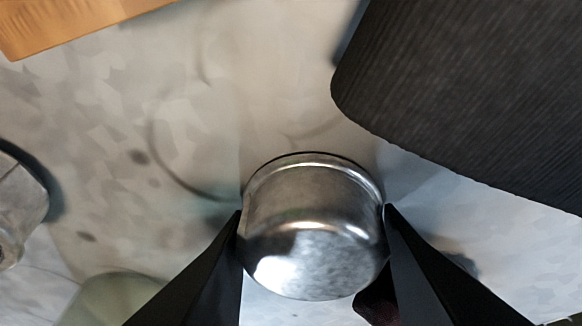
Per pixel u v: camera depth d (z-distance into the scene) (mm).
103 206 150
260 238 103
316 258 105
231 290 115
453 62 53
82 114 117
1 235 114
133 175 135
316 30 91
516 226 135
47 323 251
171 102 110
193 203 143
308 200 101
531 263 150
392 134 63
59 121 120
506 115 57
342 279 112
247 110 110
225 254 111
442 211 133
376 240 102
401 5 52
